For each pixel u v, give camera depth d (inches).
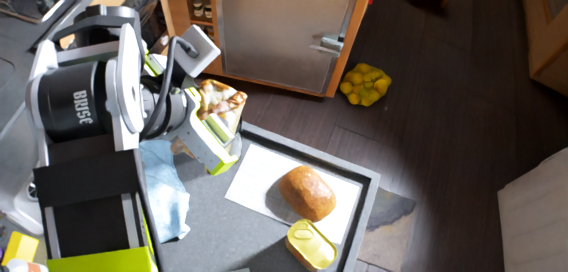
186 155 30.30
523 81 89.60
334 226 28.62
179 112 13.13
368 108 78.63
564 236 48.97
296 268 26.78
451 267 63.23
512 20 102.96
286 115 75.57
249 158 30.72
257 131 31.44
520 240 60.64
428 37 92.42
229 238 27.37
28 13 36.51
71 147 7.75
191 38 11.97
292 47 62.76
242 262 26.59
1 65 32.91
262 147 31.41
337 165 30.71
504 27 100.26
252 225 28.06
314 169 30.91
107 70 7.88
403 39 90.69
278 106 76.43
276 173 30.32
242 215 28.37
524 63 93.39
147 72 14.46
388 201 68.36
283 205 29.05
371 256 62.90
